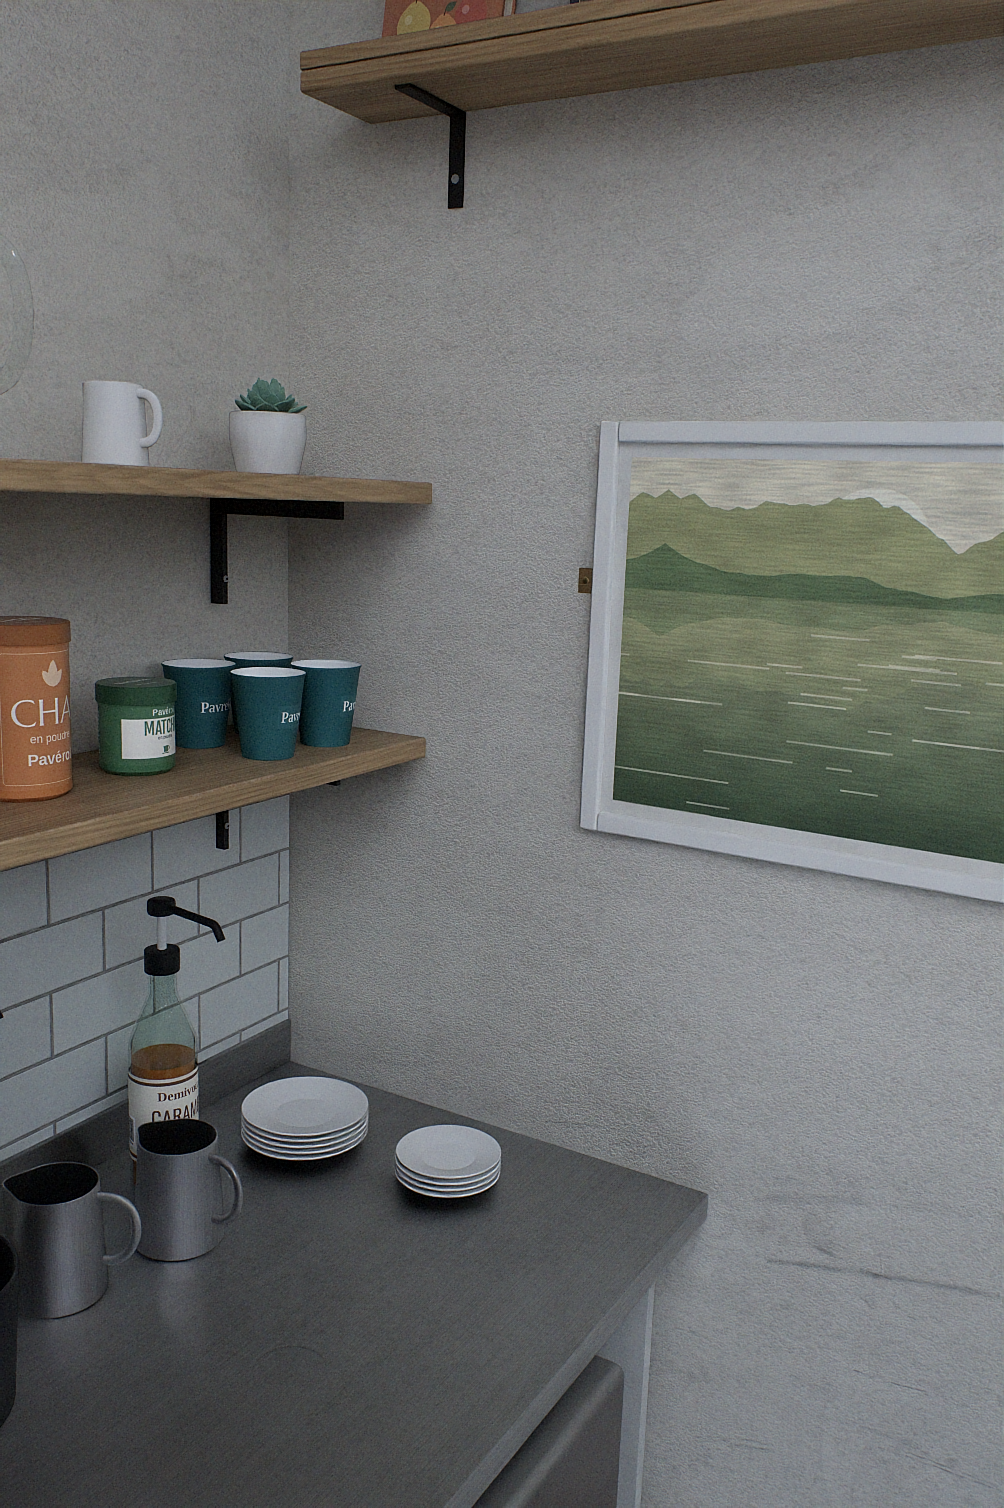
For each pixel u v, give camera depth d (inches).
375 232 59.35
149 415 55.72
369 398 60.88
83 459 47.54
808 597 51.27
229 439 55.46
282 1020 68.86
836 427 49.40
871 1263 54.56
